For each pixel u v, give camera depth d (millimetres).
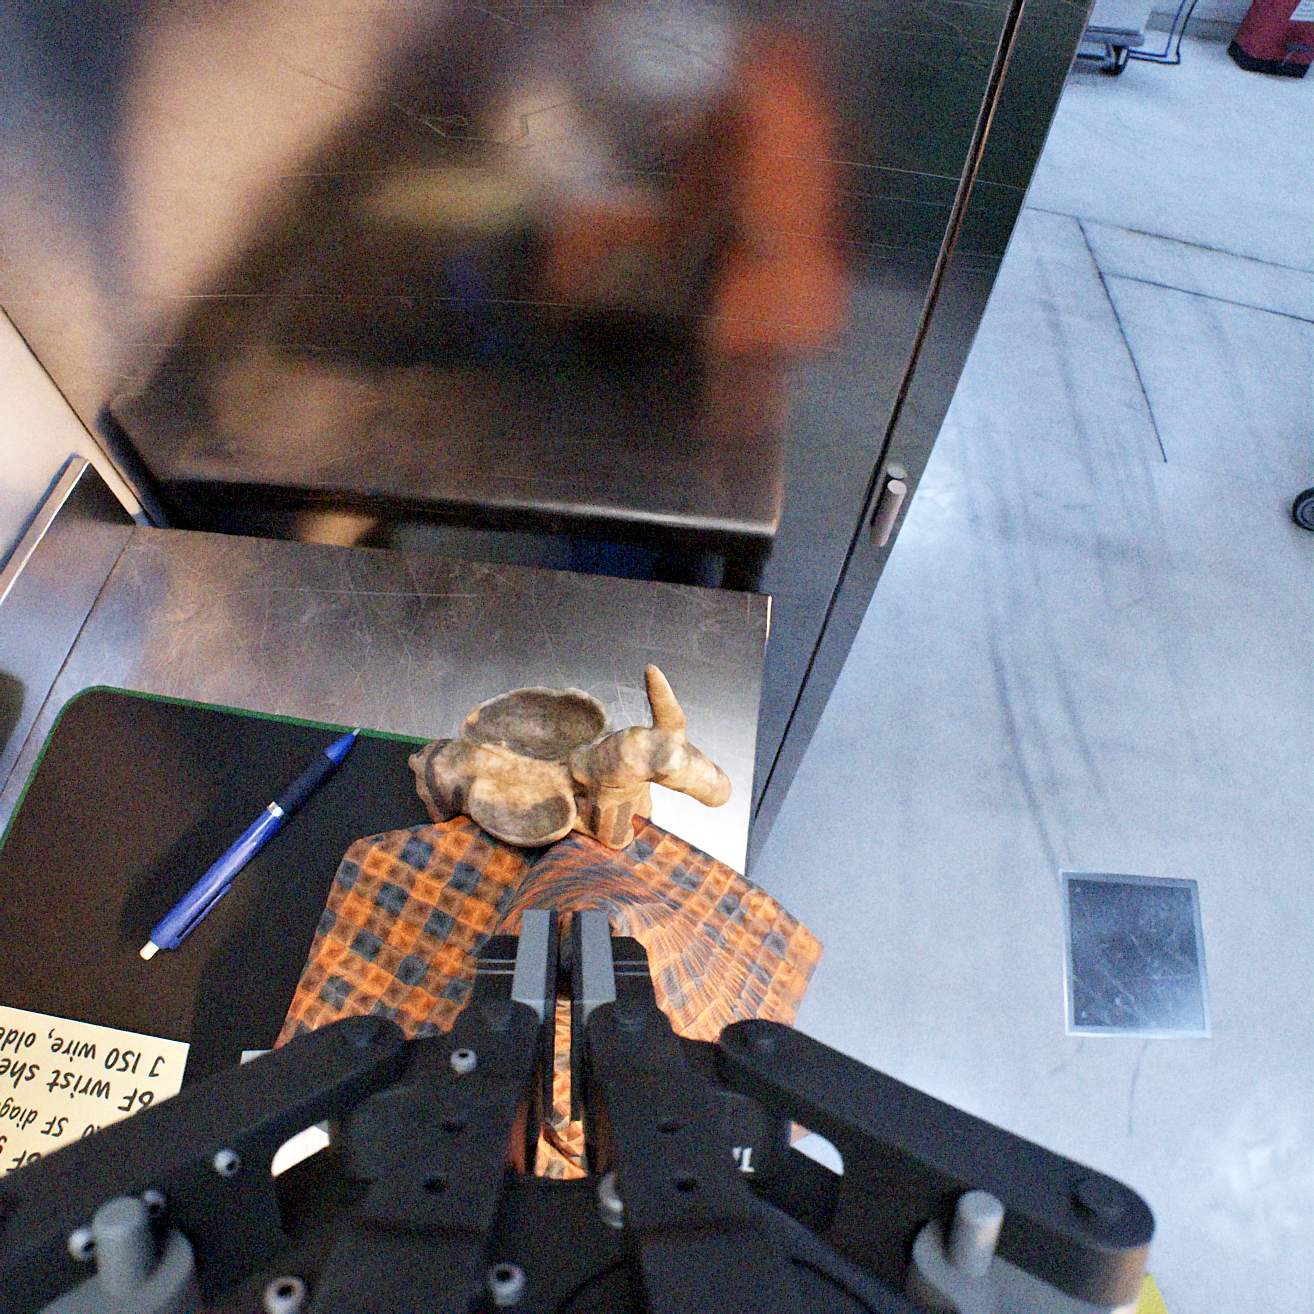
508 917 213
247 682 397
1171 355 1963
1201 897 1230
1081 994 1156
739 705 393
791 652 514
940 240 261
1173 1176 1011
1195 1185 1003
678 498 403
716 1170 73
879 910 1235
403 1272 55
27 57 232
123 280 316
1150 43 3321
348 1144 96
